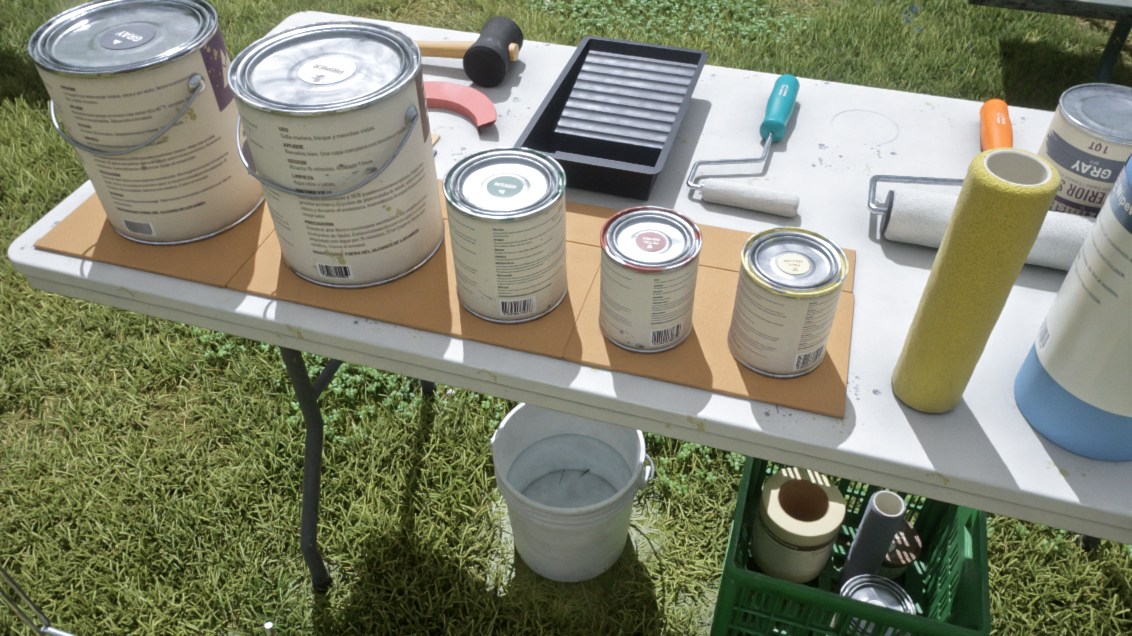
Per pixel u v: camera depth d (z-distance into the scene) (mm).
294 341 833
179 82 789
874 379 752
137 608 1356
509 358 774
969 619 1129
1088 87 873
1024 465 685
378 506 1481
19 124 2389
